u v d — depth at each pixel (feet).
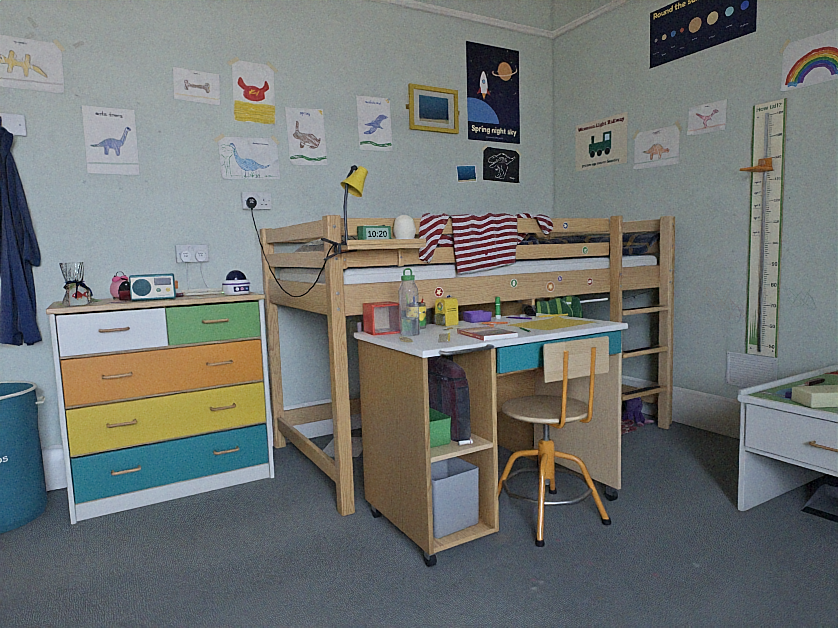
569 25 11.940
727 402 9.616
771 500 7.204
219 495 7.919
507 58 11.906
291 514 7.263
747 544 6.179
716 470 8.208
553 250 8.658
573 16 11.914
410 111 10.780
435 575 5.788
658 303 10.692
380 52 10.450
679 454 8.877
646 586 5.482
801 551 6.005
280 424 9.559
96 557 6.364
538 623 4.995
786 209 8.589
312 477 8.450
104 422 7.285
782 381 7.216
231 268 9.406
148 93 8.591
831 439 5.981
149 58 8.561
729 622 4.924
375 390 6.613
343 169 10.263
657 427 10.219
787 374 8.776
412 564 6.006
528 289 8.457
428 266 7.748
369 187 10.549
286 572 5.934
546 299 12.786
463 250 7.780
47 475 8.252
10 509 7.029
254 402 8.246
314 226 7.287
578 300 8.903
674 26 9.930
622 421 10.054
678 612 5.080
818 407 6.156
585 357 6.285
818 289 8.299
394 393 6.182
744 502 6.926
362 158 10.433
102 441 7.291
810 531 6.409
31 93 7.865
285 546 6.467
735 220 9.282
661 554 6.038
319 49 9.869
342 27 10.047
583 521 6.819
